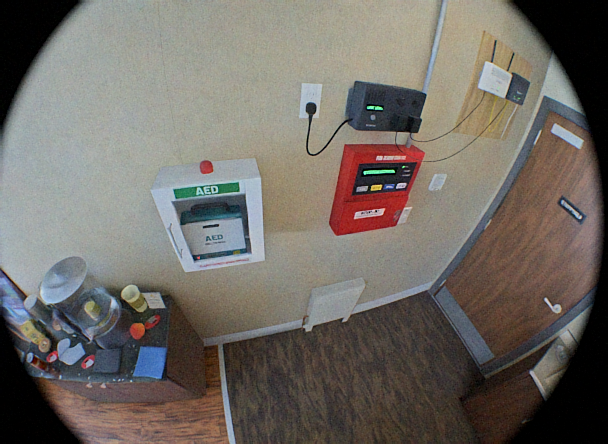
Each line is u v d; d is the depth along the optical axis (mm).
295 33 550
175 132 644
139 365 805
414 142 922
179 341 1098
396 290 1985
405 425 1253
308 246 1188
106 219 753
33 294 779
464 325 1752
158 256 950
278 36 546
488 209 1466
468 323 1707
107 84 483
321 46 591
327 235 1171
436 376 1531
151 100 560
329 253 1282
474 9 549
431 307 2065
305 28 546
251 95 641
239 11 475
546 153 964
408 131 746
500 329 1377
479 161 1131
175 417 1216
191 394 1163
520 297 1226
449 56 681
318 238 1167
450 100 817
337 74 660
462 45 654
